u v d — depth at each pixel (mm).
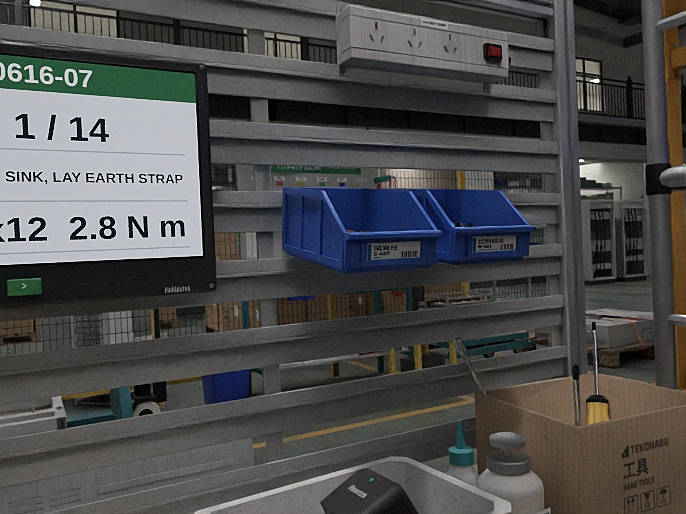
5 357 539
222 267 636
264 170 670
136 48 597
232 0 649
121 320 4382
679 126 4022
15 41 546
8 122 508
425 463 2890
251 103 664
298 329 677
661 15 853
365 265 553
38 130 519
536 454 632
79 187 534
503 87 829
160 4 614
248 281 656
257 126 656
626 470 601
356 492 524
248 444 1798
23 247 513
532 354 849
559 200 879
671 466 627
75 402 4321
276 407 663
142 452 600
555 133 884
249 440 1801
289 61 676
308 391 682
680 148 4024
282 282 675
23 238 513
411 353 4571
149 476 1654
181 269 578
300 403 677
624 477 600
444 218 613
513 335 4924
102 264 544
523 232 647
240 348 650
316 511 584
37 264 518
